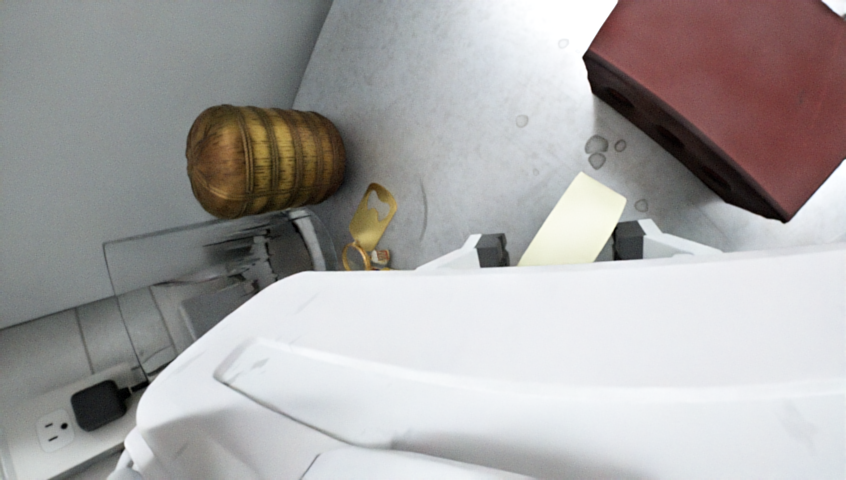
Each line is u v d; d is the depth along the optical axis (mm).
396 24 162
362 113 191
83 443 148
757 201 61
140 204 208
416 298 70
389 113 178
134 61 139
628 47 67
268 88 230
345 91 195
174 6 135
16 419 124
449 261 104
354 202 212
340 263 235
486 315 57
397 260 200
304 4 196
